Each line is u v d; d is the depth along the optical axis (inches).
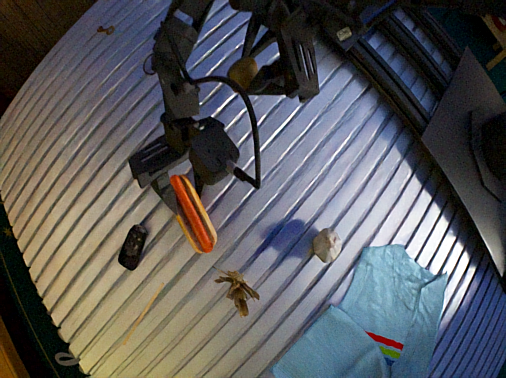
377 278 16.62
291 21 9.60
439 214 17.83
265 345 16.01
